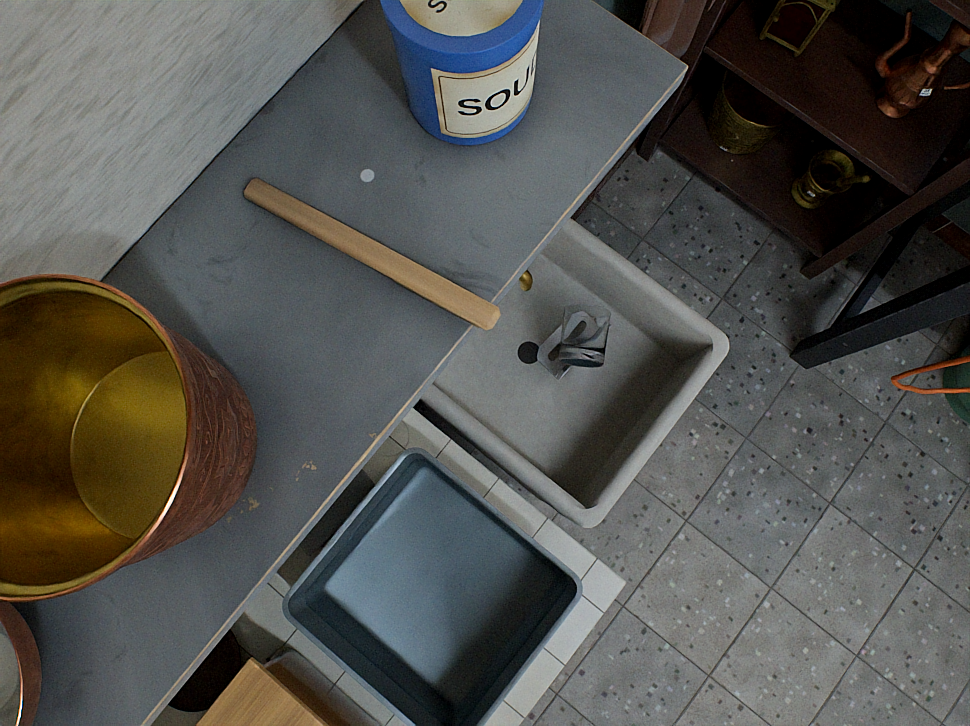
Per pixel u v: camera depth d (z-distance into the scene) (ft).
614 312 3.950
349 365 1.340
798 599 5.666
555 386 3.875
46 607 1.258
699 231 6.282
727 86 5.791
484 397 3.868
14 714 1.188
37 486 1.191
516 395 3.868
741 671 5.565
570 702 5.536
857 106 4.543
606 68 1.456
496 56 1.123
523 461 3.260
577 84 1.449
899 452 5.885
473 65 1.130
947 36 3.819
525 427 3.834
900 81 4.217
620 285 3.556
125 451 1.299
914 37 4.642
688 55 4.818
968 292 3.738
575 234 3.460
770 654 5.586
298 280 1.373
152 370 1.329
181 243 1.391
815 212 5.822
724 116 5.525
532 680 3.124
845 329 5.105
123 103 1.136
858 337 4.958
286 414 1.323
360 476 3.258
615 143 1.422
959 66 4.598
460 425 3.291
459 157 1.420
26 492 1.159
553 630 2.700
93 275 1.358
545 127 1.431
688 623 5.641
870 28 4.657
